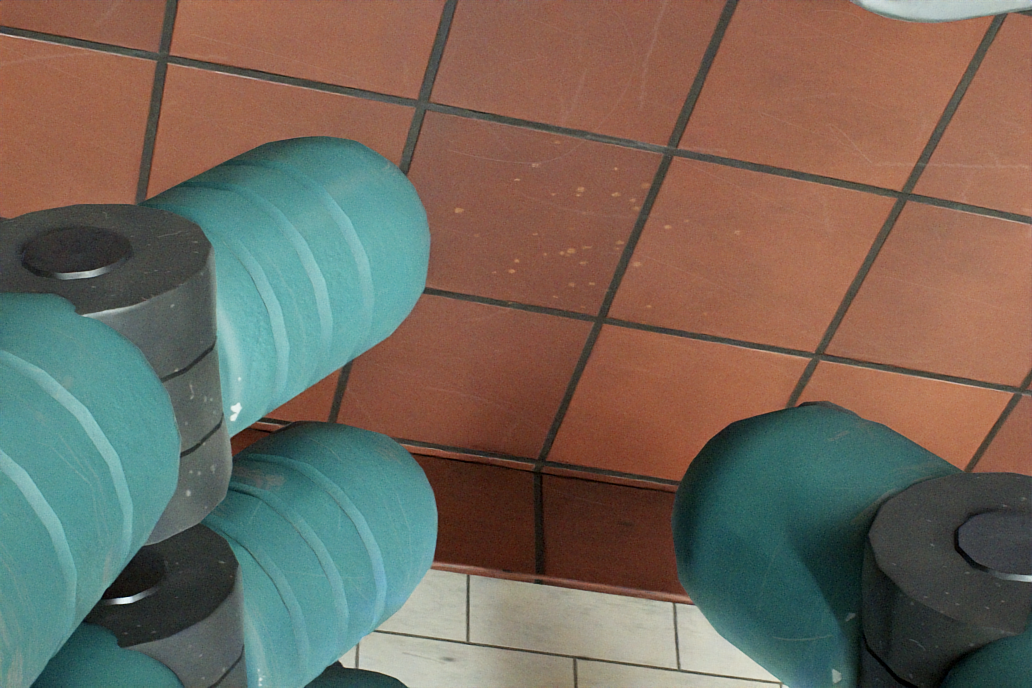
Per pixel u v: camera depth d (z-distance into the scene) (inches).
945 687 7.39
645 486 57.71
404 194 8.23
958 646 7.42
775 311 52.12
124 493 6.55
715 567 8.64
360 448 8.85
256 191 7.77
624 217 49.47
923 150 47.84
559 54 45.50
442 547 54.28
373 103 46.56
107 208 7.56
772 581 8.33
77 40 44.98
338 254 7.82
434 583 53.92
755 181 48.58
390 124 47.06
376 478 8.75
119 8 44.31
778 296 51.69
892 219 49.60
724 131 47.33
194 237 7.31
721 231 49.87
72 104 46.44
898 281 51.30
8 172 48.05
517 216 49.41
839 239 50.12
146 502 6.71
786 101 46.63
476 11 44.53
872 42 45.29
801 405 9.47
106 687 7.22
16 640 5.87
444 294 51.51
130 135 47.21
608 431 55.79
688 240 50.10
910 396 54.79
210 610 7.64
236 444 54.88
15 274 7.03
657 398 54.73
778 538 8.36
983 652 7.34
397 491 8.78
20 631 5.89
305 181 7.95
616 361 53.55
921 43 45.31
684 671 54.03
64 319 6.69
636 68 45.84
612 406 54.97
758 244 50.23
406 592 8.90
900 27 44.95
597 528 56.14
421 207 8.41
